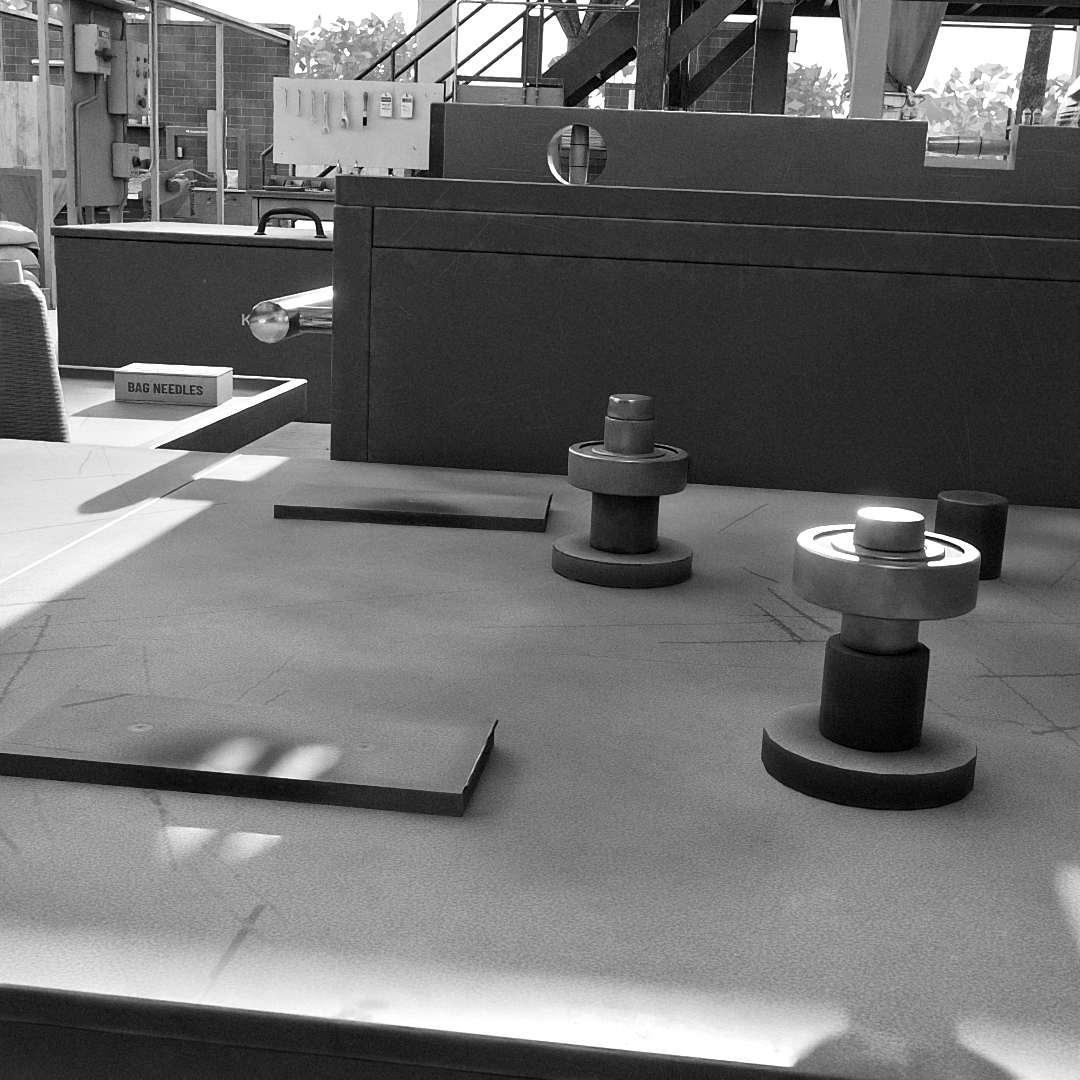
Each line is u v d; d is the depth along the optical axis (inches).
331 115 405.04
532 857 13.69
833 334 31.81
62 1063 12.40
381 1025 10.89
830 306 31.69
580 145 34.10
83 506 26.99
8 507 26.65
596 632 20.72
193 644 19.41
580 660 19.46
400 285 32.70
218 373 49.88
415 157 404.72
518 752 16.21
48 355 37.21
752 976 11.78
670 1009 11.25
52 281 412.13
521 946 12.08
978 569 15.25
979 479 32.08
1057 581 24.70
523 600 22.15
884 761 15.32
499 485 30.53
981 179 32.99
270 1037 10.99
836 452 32.33
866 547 15.38
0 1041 12.43
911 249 31.25
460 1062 10.85
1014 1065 10.72
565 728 16.99
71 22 219.02
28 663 18.39
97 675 18.07
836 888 13.35
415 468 31.93
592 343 32.46
